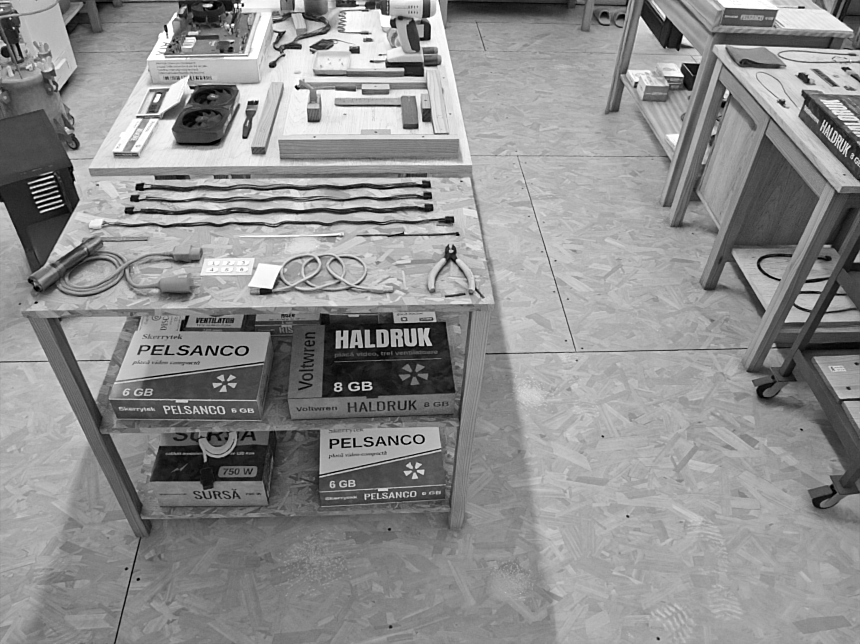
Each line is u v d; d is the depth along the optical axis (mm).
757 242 2438
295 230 1393
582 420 2060
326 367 1490
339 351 1525
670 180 2817
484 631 1595
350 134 1579
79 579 1651
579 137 3319
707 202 2598
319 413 1464
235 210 1434
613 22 4477
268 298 1243
